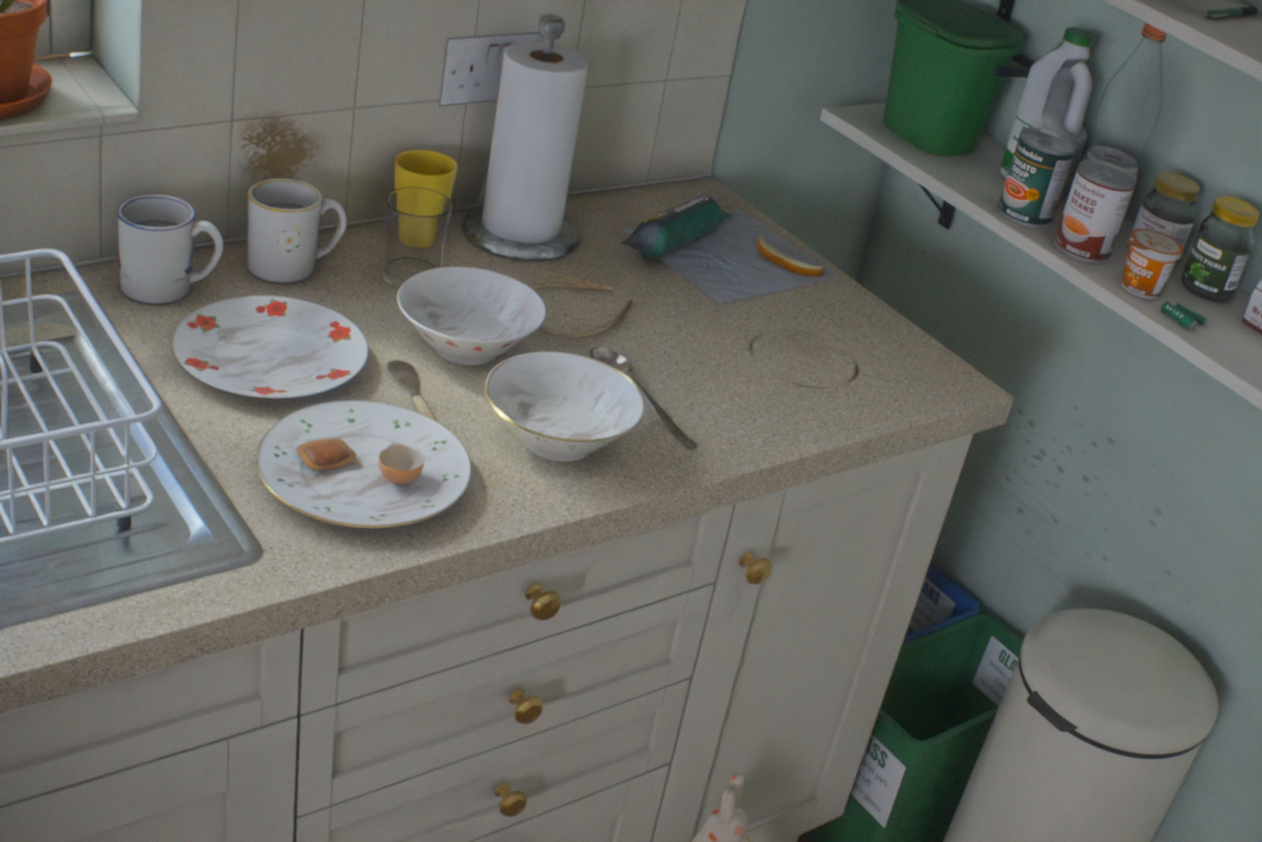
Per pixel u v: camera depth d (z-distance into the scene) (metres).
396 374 1.593
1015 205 1.980
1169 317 1.841
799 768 2.094
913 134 2.142
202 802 1.409
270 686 1.373
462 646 1.508
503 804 1.650
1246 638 2.061
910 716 2.412
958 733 2.162
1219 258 1.877
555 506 1.465
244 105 1.685
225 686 1.349
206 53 1.622
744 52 2.118
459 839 1.681
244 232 1.773
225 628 1.250
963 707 2.475
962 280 2.358
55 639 1.178
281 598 1.277
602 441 1.484
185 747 1.347
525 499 1.465
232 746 1.383
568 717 1.683
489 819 1.696
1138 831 2.024
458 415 1.561
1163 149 2.019
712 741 1.897
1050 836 2.025
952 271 2.371
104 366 1.380
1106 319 2.153
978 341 2.356
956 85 2.070
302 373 1.555
